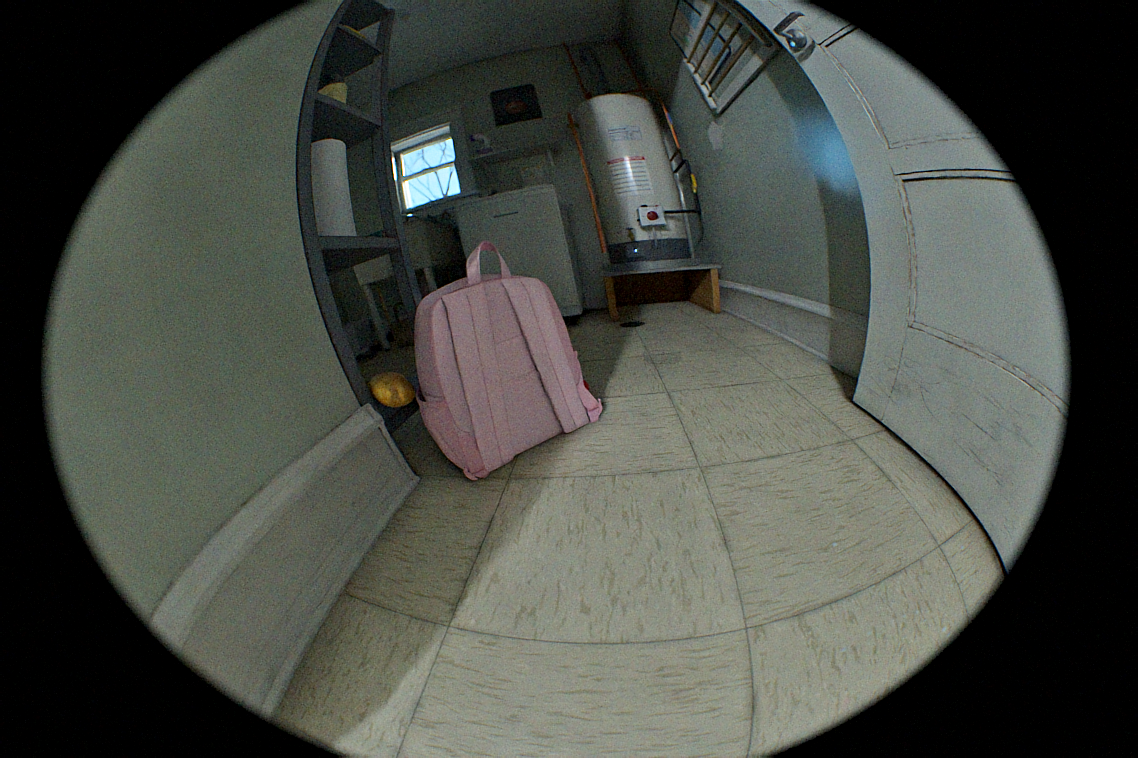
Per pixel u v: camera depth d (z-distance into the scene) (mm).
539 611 240
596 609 235
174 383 143
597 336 1335
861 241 441
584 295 2006
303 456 296
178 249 127
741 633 158
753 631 155
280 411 281
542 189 1283
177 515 103
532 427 562
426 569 307
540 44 1043
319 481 304
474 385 457
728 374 751
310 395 333
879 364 381
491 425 492
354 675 115
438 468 544
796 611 156
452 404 460
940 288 198
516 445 550
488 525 388
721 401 625
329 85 259
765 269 993
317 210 381
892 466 284
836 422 444
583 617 226
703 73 596
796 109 360
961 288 153
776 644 126
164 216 90
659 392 723
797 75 234
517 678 148
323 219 393
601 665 159
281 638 115
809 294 748
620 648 178
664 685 119
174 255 124
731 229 1179
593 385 827
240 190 181
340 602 230
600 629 207
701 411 603
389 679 124
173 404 139
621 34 872
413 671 144
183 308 152
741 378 714
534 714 98
